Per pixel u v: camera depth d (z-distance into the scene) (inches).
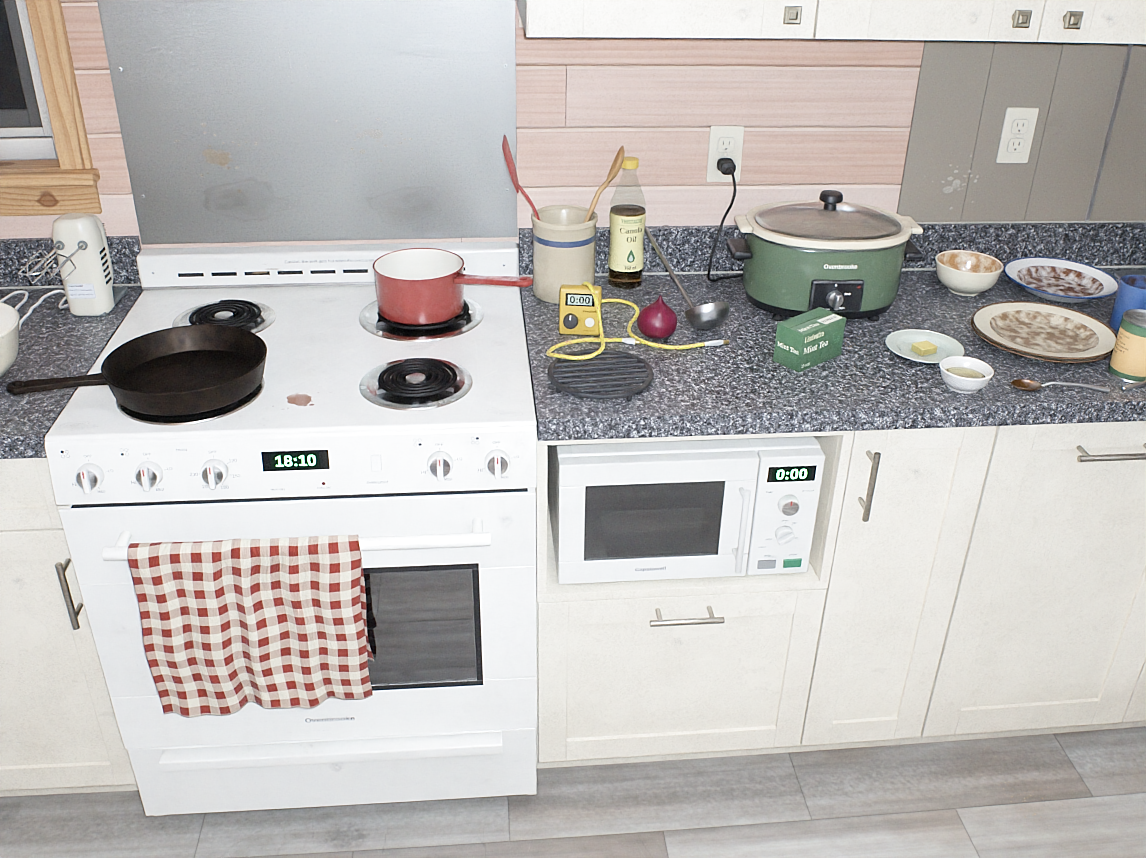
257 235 83.98
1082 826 83.49
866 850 81.37
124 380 68.13
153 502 66.27
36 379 63.75
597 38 79.22
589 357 72.33
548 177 84.15
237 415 65.95
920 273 89.63
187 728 74.60
